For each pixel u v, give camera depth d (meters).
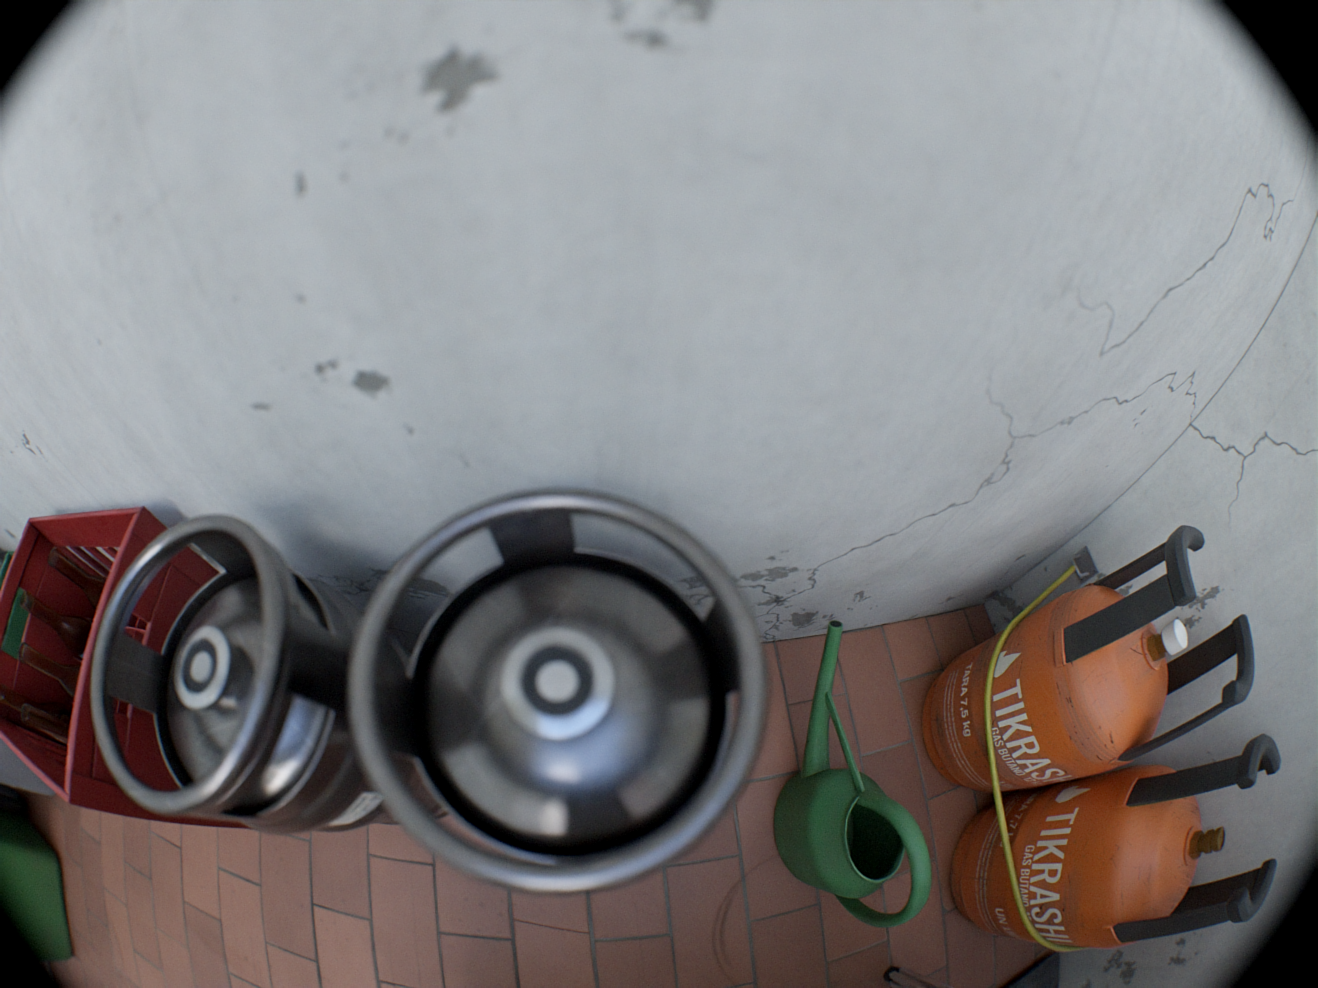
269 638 0.184
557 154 0.152
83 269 0.098
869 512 0.426
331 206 0.147
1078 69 0.078
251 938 0.312
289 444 0.268
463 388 0.255
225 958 0.254
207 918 0.295
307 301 0.185
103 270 0.109
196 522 0.218
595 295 0.215
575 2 0.096
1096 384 0.278
